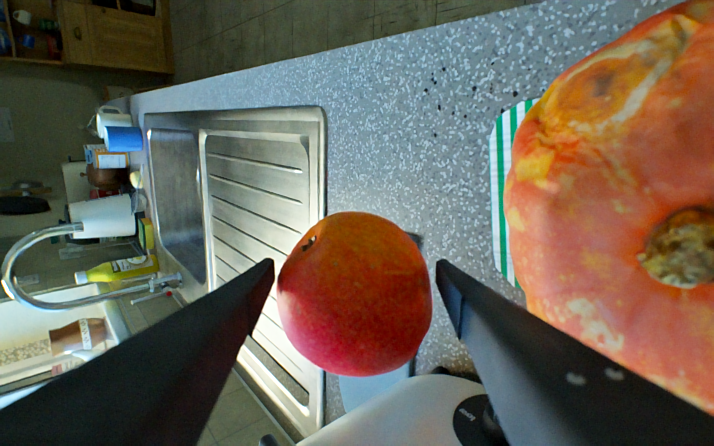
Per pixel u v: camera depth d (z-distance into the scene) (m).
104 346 1.238
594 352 0.089
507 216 0.197
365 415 0.282
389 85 0.353
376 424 0.264
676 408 0.069
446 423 0.255
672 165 0.125
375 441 0.244
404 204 0.359
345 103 0.406
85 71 3.612
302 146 0.490
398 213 0.367
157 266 1.248
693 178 0.122
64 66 3.306
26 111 3.394
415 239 0.350
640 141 0.132
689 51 0.129
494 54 0.271
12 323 1.124
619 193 0.138
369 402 0.313
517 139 0.184
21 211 2.086
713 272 0.110
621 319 0.144
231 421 0.671
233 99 0.624
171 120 0.907
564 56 0.237
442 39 0.303
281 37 2.136
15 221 1.974
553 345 0.092
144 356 0.086
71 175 1.607
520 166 0.180
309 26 1.919
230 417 0.680
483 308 0.114
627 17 0.210
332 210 0.451
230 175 0.688
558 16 0.236
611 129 0.141
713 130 0.118
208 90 0.704
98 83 3.696
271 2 2.167
